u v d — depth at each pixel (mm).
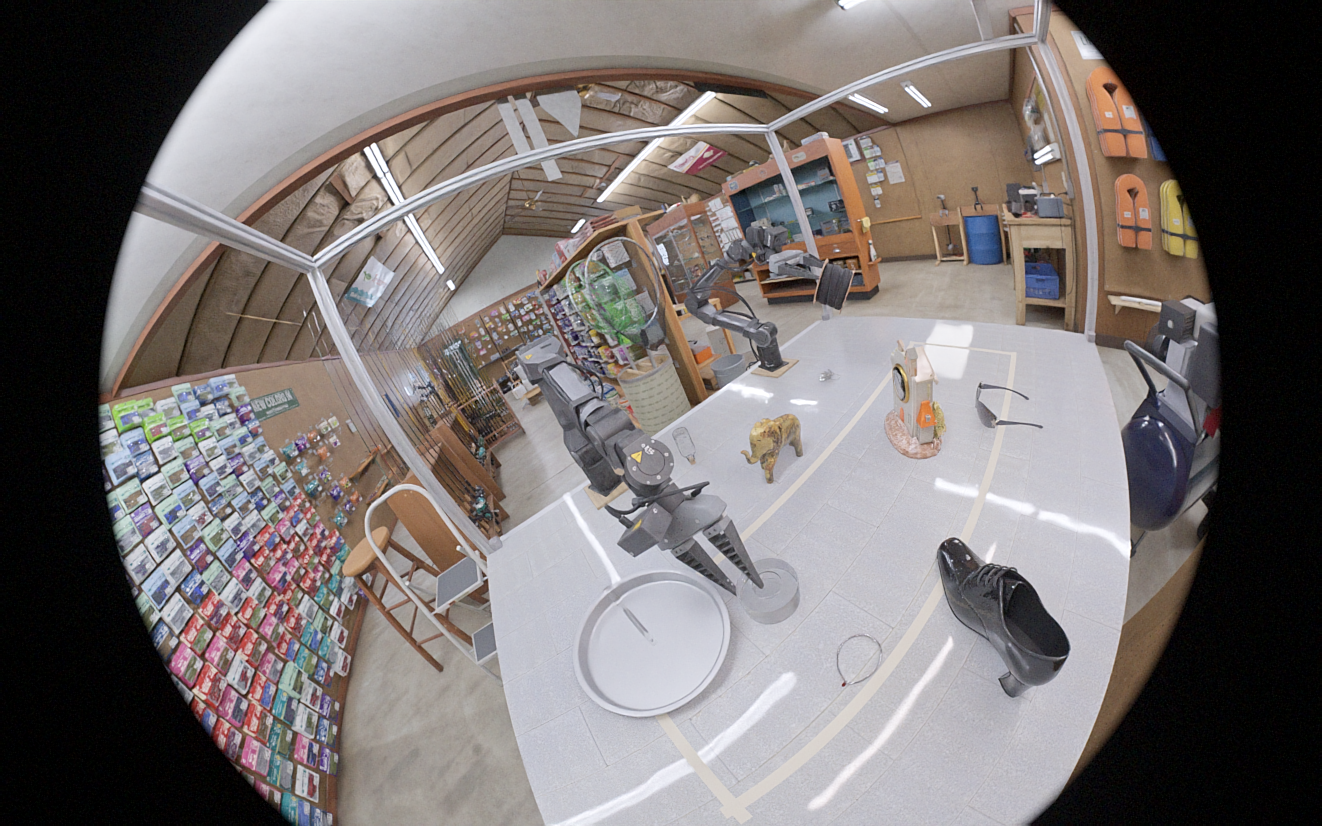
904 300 2895
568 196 6979
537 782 213
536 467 2867
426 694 917
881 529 411
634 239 1905
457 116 2184
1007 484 324
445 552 1407
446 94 786
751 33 988
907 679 209
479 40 576
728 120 3916
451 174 3188
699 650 368
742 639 362
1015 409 417
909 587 308
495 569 680
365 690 898
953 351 687
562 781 215
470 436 2871
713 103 3509
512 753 654
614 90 3207
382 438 3821
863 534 421
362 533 2227
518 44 698
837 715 216
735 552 387
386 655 1170
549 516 815
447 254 5670
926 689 185
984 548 279
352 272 2537
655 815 162
